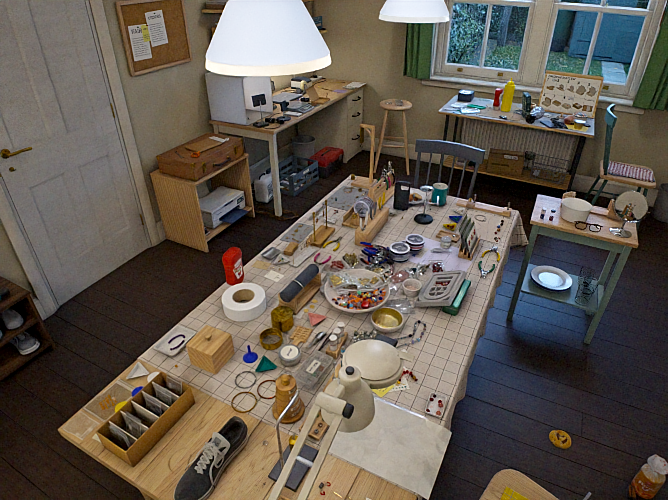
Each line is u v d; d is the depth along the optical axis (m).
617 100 3.572
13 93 2.191
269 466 1.108
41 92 2.307
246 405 1.261
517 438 1.976
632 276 2.985
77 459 1.887
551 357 2.382
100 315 2.679
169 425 1.188
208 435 1.181
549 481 1.802
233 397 1.285
